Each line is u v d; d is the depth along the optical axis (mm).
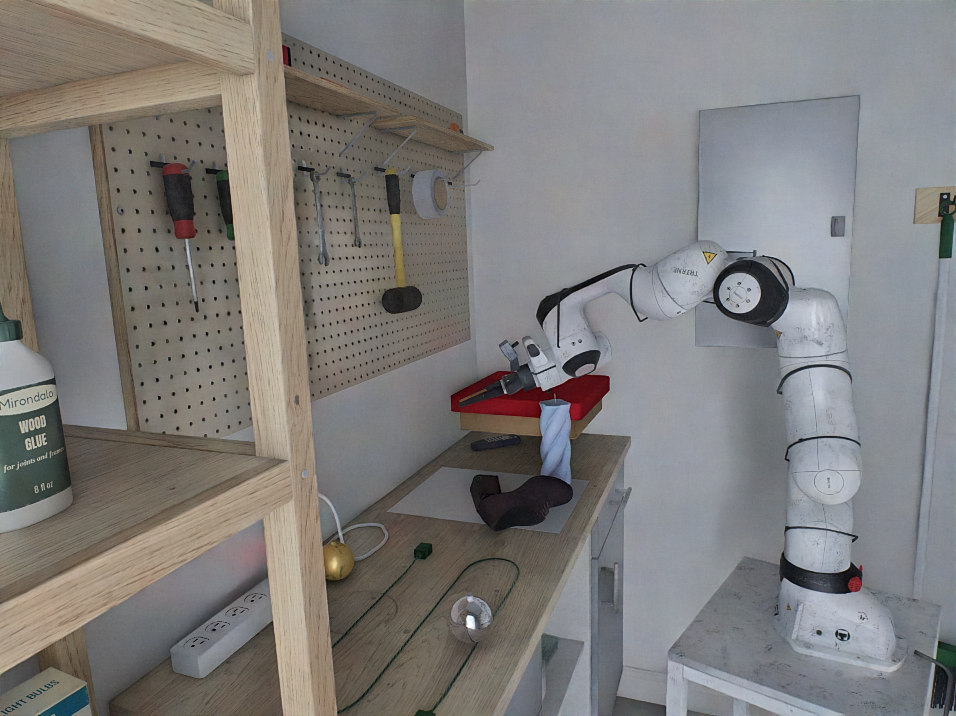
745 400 1846
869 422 1742
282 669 621
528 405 1652
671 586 2021
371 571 1189
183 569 979
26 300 705
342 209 1312
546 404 1559
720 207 1690
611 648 1859
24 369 438
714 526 1940
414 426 1707
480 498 1333
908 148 1602
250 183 536
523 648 944
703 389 1883
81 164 803
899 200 1628
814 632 1142
